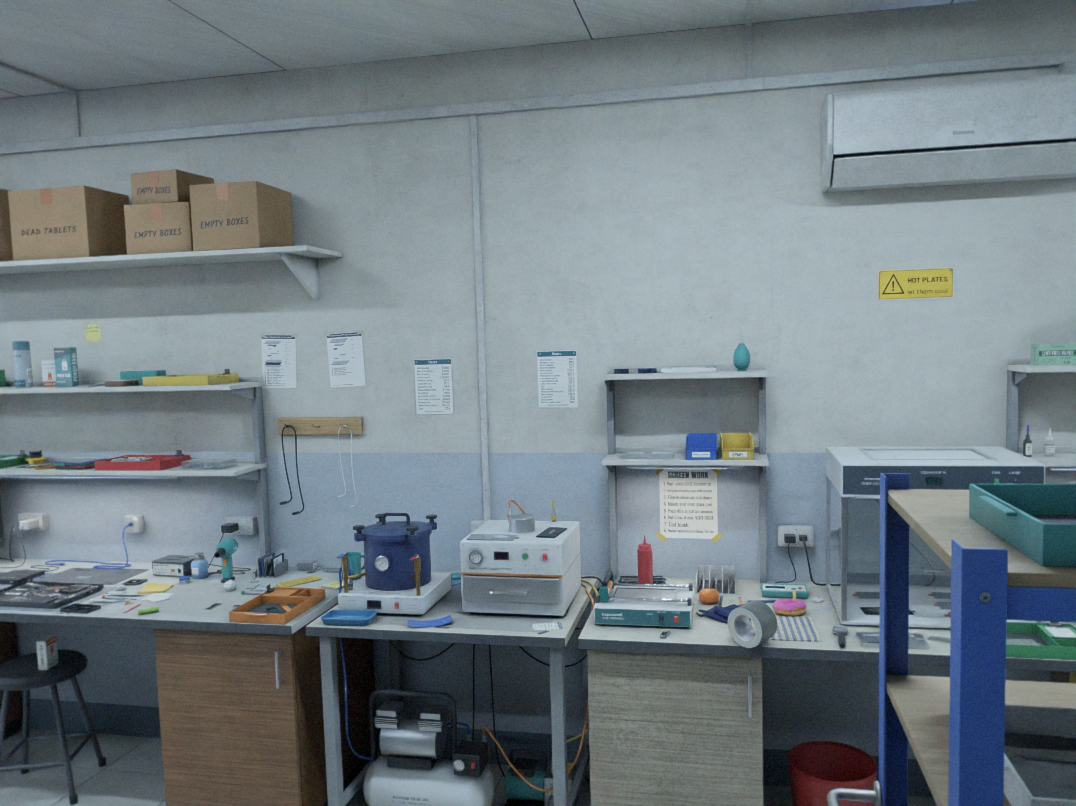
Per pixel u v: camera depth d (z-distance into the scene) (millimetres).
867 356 3032
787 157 3028
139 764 3538
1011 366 2884
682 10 2876
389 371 3402
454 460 3379
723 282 3110
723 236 3096
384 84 3304
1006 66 2840
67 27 2873
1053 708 921
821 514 3112
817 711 3176
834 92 2978
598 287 3204
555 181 3202
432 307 3343
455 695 3466
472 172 3247
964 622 716
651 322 3176
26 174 3659
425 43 3121
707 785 2599
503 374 3308
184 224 3229
